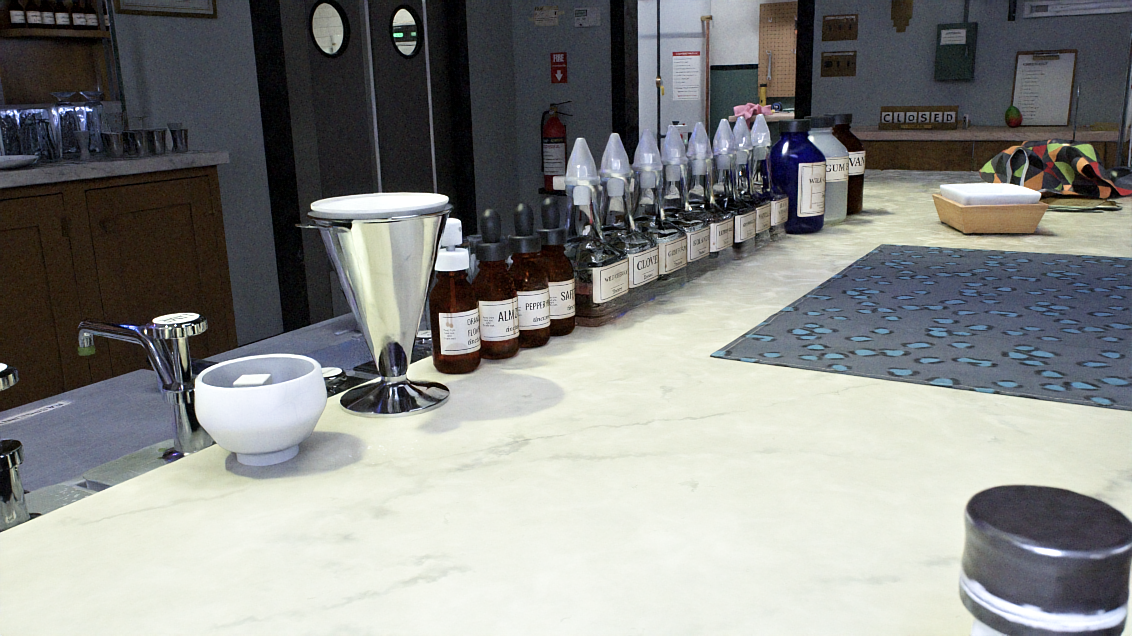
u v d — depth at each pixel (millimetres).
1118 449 482
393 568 385
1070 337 681
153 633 344
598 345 700
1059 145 1463
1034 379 592
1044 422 522
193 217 2907
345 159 4275
